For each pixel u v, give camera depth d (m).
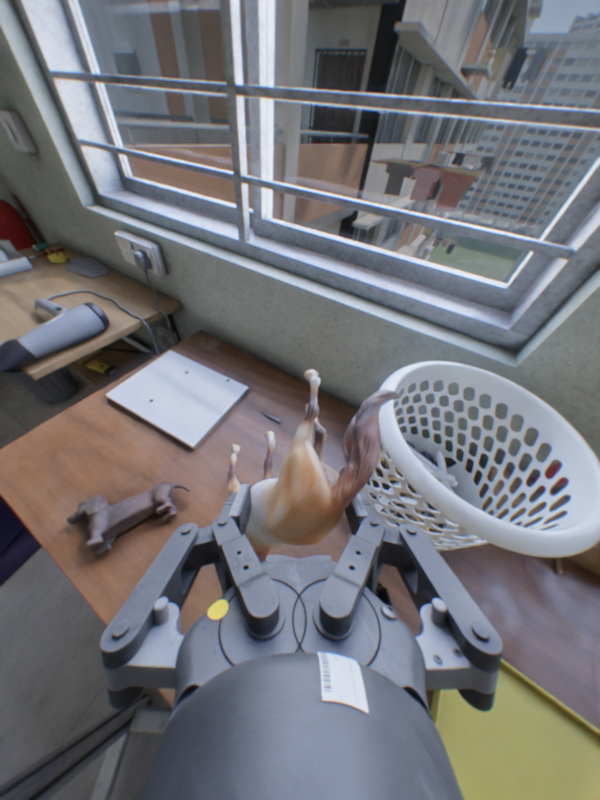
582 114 0.281
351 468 0.157
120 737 0.615
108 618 0.363
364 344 0.558
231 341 0.833
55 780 0.431
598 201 0.345
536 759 0.308
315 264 0.564
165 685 0.083
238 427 0.600
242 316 0.726
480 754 0.307
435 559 0.114
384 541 0.132
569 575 0.446
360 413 0.177
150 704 0.765
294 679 0.054
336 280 0.555
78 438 0.548
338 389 0.692
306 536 0.158
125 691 0.084
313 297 0.556
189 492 0.490
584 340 0.355
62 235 1.037
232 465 0.282
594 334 0.345
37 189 0.923
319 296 0.546
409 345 0.502
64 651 0.823
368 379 0.612
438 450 0.523
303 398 0.678
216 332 0.850
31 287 0.835
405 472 0.281
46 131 0.705
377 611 0.093
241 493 0.169
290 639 0.084
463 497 0.486
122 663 0.082
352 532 0.158
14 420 1.374
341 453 0.575
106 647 0.081
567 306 0.364
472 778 0.295
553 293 0.379
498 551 0.463
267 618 0.084
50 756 0.444
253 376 0.720
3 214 1.010
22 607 0.885
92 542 0.379
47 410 1.434
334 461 0.560
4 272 0.864
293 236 0.614
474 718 0.326
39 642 0.832
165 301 0.843
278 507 0.161
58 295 0.805
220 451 0.554
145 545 0.426
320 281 0.578
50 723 0.728
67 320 0.619
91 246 0.960
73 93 0.682
